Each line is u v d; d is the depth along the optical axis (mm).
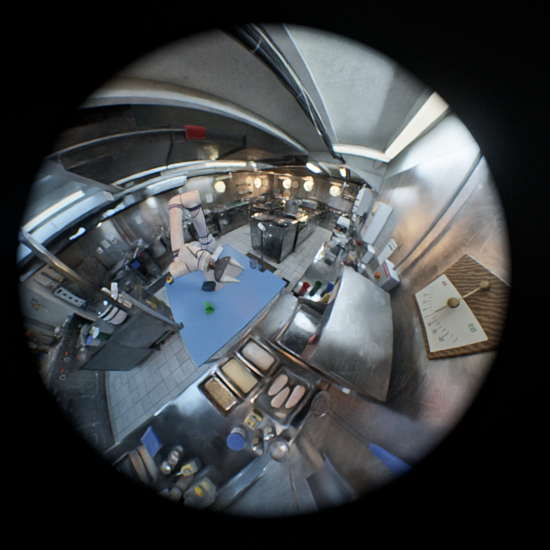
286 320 698
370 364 129
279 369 451
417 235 209
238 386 383
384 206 510
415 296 164
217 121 400
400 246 336
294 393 351
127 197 728
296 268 2312
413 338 115
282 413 277
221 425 210
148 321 752
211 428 186
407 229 286
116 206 639
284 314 742
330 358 166
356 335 191
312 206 2824
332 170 2153
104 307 338
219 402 307
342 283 316
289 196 4486
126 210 1083
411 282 209
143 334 708
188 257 396
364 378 112
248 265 1188
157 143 204
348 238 1745
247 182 3450
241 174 3031
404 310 201
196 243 1034
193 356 527
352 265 1111
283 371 464
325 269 1061
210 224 2894
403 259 270
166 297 1715
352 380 118
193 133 284
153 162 362
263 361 507
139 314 641
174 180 1236
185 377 815
